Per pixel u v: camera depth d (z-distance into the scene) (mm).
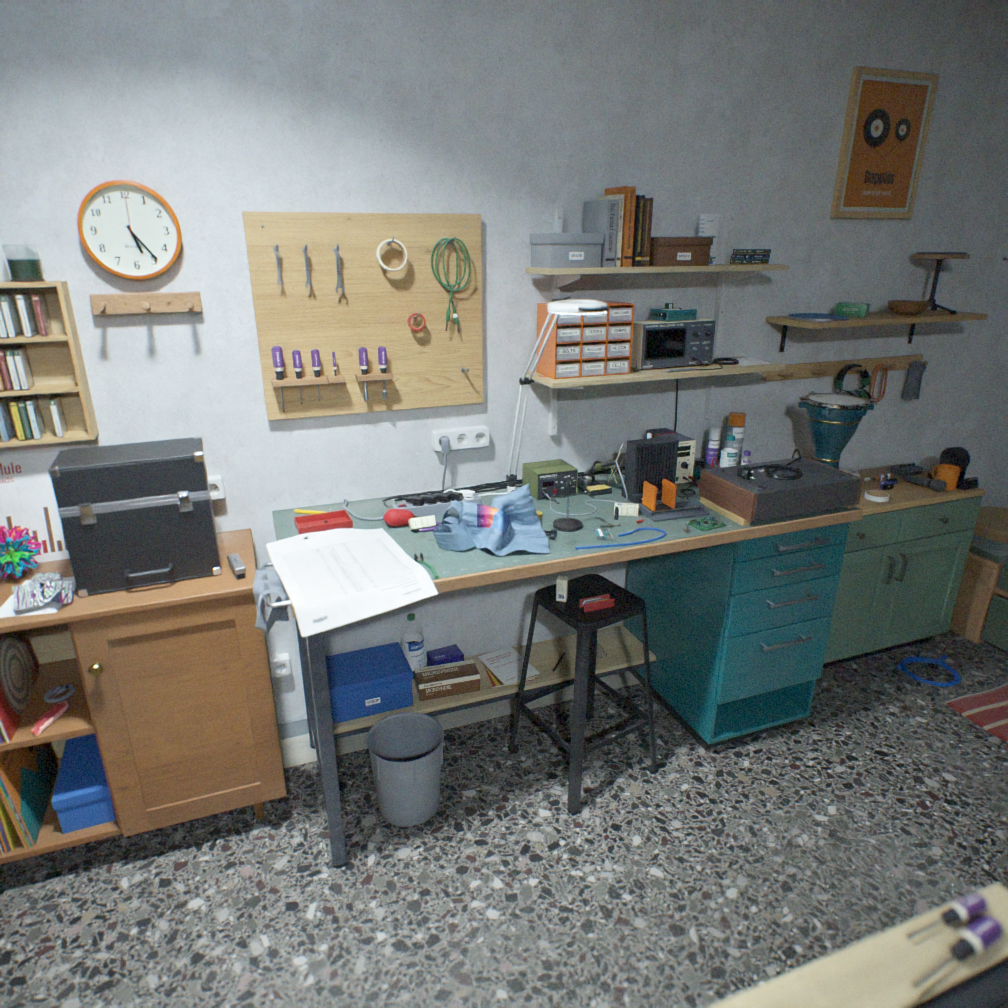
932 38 2582
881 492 2823
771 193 2561
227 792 2080
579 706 2151
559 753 2512
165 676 1902
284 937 1849
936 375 3162
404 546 2010
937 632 3116
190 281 1999
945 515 2869
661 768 2438
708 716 2442
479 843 2137
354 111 2002
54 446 2016
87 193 1814
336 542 2018
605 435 2654
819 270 2748
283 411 2146
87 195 1814
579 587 2310
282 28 1877
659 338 2392
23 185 1795
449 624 2689
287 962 1785
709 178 2455
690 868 2049
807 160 2568
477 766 2451
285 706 2558
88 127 1802
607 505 2318
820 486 2177
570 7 2112
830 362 2895
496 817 2233
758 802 2289
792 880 2010
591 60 2184
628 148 2318
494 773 2418
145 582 1879
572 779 2216
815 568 2265
